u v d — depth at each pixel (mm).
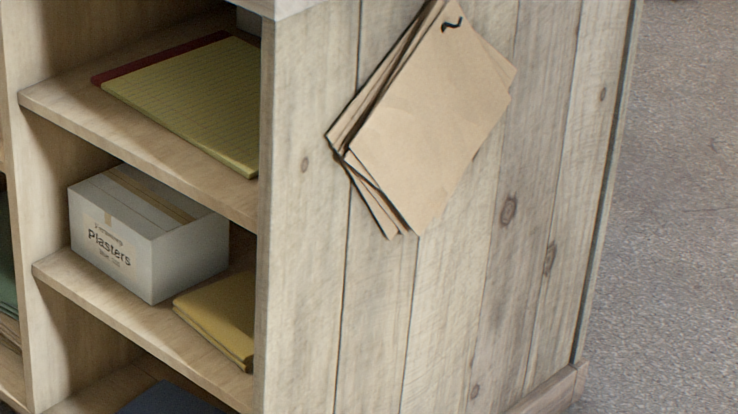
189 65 1800
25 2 1731
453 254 1762
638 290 2412
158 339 1803
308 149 1473
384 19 1453
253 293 1833
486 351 1945
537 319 2008
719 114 2877
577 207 1934
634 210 2607
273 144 1433
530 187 1818
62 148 1887
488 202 1761
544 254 1930
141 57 1841
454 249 1758
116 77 1784
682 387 2205
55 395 2110
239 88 1746
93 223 1892
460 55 1530
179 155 1644
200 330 1800
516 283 1913
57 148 1881
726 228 2545
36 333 2022
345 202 1559
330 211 1549
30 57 1777
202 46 1839
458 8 1488
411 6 1473
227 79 1765
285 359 1625
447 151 1600
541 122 1762
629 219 2584
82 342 2094
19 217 1895
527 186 1812
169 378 2151
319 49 1409
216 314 1801
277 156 1445
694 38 3158
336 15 1402
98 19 1820
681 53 3100
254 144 1639
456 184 1662
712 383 2207
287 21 1359
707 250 2494
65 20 1785
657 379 2225
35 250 1943
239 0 1346
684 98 2936
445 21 1486
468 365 1926
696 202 2618
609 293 2411
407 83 1489
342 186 1542
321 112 1458
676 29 3197
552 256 1950
